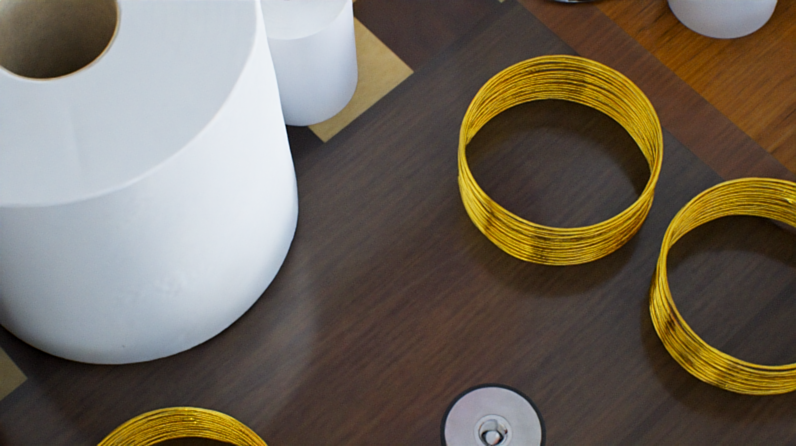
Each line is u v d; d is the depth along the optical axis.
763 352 0.501
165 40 0.424
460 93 0.547
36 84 0.419
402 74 0.553
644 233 0.521
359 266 0.518
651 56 0.555
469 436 0.424
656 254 0.518
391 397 0.497
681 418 0.492
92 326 0.474
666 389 0.496
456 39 0.558
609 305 0.510
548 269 0.516
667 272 0.515
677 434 0.489
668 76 0.551
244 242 0.475
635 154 0.535
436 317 0.509
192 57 0.421
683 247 0.519
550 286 0.513
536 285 0.513
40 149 0.409
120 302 0.460
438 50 0.558
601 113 0.543
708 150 0.537
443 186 0.531
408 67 0.555
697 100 0.546
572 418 0.492
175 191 0.420
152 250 0.439
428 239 0.522
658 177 0.531
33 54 0.464
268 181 0.473
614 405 0.494
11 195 0.403
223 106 0.414
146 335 0.484
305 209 0.528
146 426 0.473
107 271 0.441
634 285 0.513
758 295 0.510
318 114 0.540
